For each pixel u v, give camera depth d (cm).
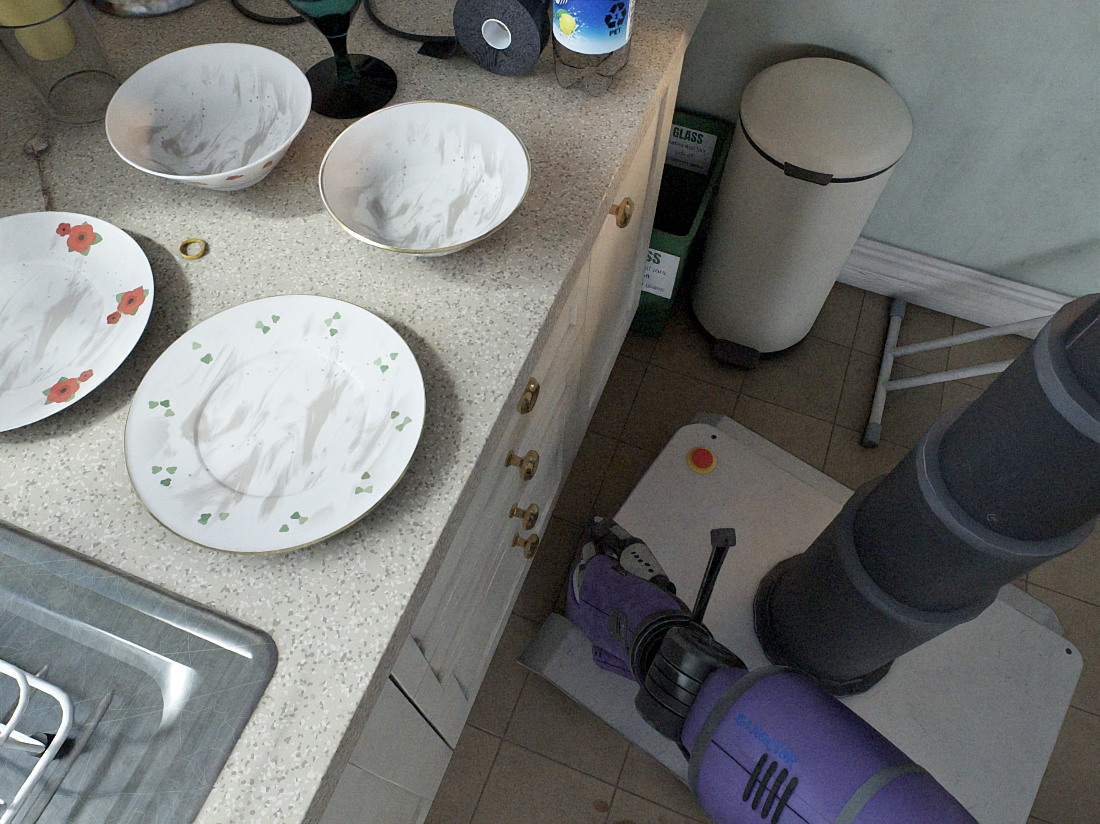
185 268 61.0
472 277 61.0
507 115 70.2
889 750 56.6
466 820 123.2
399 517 51.1
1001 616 112.4
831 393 163.3
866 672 103.1
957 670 108.5
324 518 49.3
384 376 54.9
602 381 139.1
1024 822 99.4
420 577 49.3
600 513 149.1
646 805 124.7
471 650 104.8
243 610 48.0
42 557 49.0
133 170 66.0
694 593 113.2
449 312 59.3
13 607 48.0
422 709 82.6
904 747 103.5
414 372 54.4
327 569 49.3
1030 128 134.7
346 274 61.0
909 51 131.4
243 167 58.6
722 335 164.3
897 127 123.9
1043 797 126.3
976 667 108.8
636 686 117.0
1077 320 53.6
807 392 163.3
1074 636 139.2
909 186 152.8
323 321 56.9
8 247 60.0
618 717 114.8
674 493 120.9
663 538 117.2
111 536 50.1
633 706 115.6
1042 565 145.6
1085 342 51.1
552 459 112.5
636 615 84.0
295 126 63.5
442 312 59.3
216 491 50.6
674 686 69.2
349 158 61.0
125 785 43.5
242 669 46.0
